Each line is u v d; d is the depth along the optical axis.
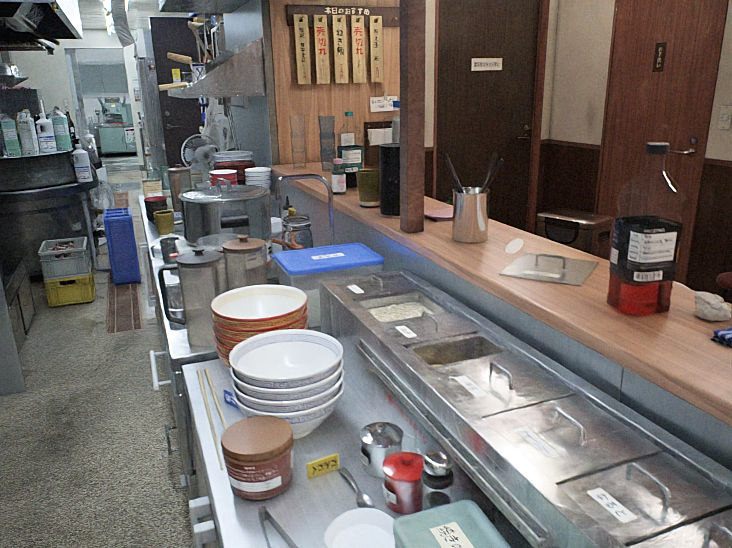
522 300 1.069
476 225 1.409
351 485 0.969
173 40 6.191
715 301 0.935
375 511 0.879
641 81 3.651
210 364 1.401
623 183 3.892
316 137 2.923
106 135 12.599
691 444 0.790
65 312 4.000
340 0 2.783
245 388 1.024
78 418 2.711
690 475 0.726
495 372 0.992
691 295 1.056
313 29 2.775
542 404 0.892
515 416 0.862
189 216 1.979
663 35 3.462
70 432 2.602
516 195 4.631
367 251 1.683
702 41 3.239
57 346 3.474
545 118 4.456
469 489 0.857
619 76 3.805
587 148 4.153
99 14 7.903
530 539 0.700
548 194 4.608
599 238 3.567
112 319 3.863
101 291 4.396
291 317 1.224
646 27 3.564
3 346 2.874
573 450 0.780
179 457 2.409
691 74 3.328
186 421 1.505
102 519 2.073
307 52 2.763
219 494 0.955
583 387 0.924
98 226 5.538
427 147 4.162
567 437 0.809
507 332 1.130
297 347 1.180
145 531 2.012
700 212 3.391
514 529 0.757
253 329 1.192
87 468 2.353
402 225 1.547
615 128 3.893
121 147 12.769
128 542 1.965
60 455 2.440
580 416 0.858
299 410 1.023
